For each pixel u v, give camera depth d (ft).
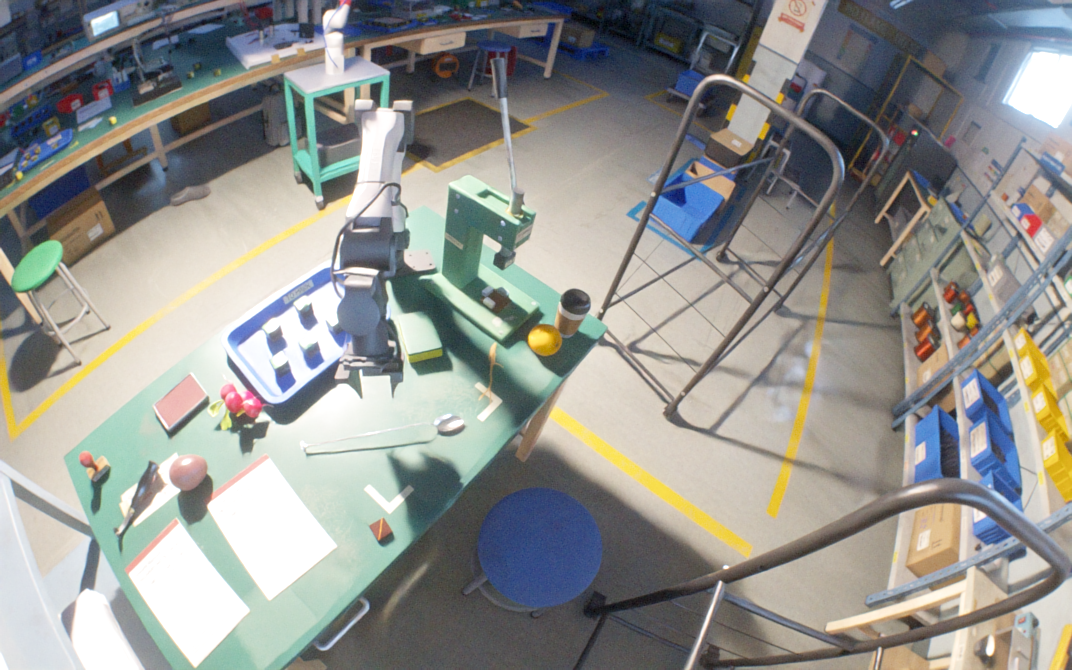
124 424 2.049
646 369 5.771
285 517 2.018
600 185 9.439
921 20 11.568
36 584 1.008
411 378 2.737
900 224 11.187
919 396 6.114
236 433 2.245
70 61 3.888
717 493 5.217
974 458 3.835
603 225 8.452
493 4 11.111
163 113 4.955
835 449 5.951
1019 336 3.809
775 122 17.332
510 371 2.905
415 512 2.209
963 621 1.220
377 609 3.743
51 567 2.691
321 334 2.803
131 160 7.674
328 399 2.527
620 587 4.298
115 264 5.708
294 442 2.307
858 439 6.160
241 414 2.328
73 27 10.124
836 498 5.354
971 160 8.869
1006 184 6.468
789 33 8.215
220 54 6.314
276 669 1.499
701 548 4.699
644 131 12.133
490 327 3.024
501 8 10.492
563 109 12.008
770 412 6.228
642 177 10.110
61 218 5.120
